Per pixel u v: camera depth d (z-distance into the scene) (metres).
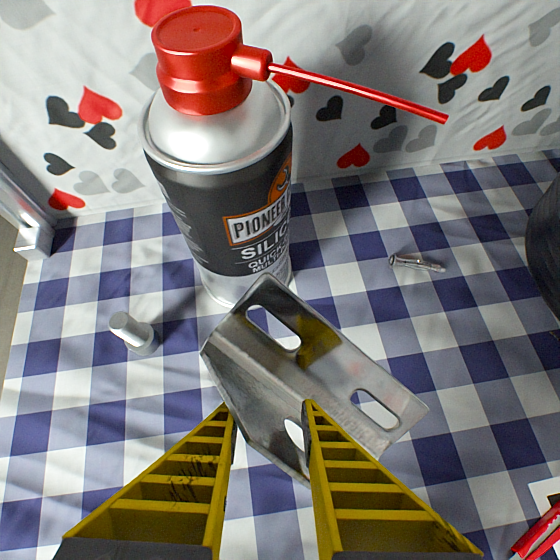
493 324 0.325
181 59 0.143
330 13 0.250
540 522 0.248
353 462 0.111
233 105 0.166
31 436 0.300
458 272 0.353
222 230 0.218
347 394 0.173
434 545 0.091
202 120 0.166
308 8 0.245
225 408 0.139
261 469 0.280
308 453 0.125
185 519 0.091
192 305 0.351
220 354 0.155
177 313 0.347
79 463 0.288
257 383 0.158
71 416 0.306
